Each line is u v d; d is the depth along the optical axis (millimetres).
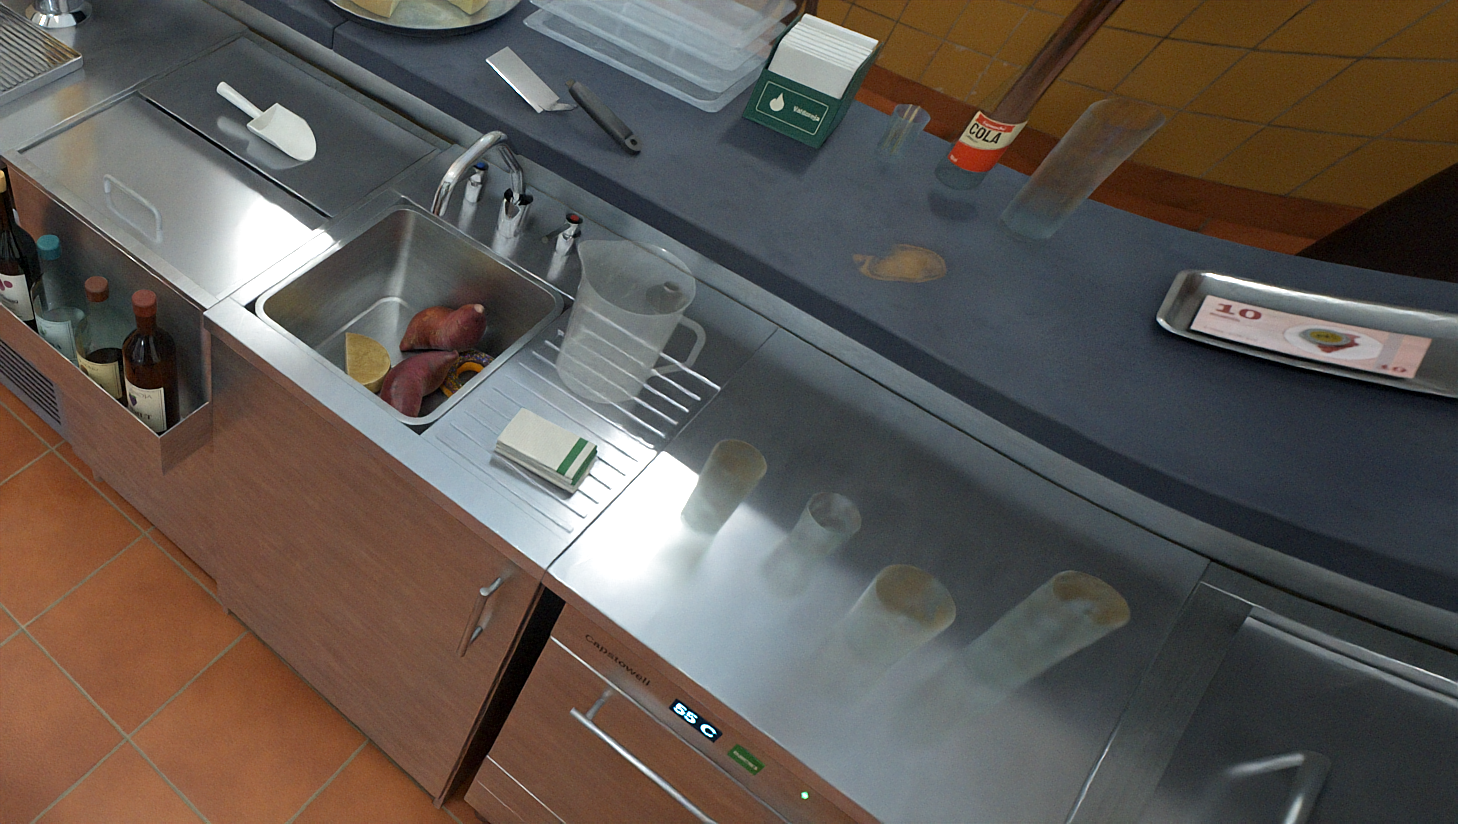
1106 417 1078
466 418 1316
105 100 1718
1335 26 2764
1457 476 1041
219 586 2009
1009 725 1073
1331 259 2664
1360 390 1107
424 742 1719
